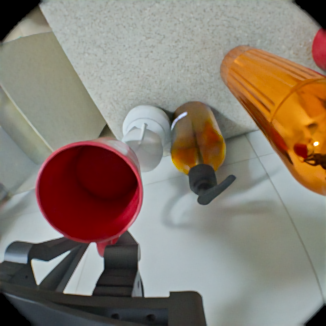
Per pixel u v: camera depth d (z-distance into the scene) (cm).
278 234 20.0
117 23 24.0
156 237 25.9
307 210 20.6
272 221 21.4
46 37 41.8
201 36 24.9
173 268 21.7
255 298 16.3
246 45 24.8
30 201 48.5
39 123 35.8
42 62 39.4
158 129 29.1
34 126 34.4
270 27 23.4
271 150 30.1
